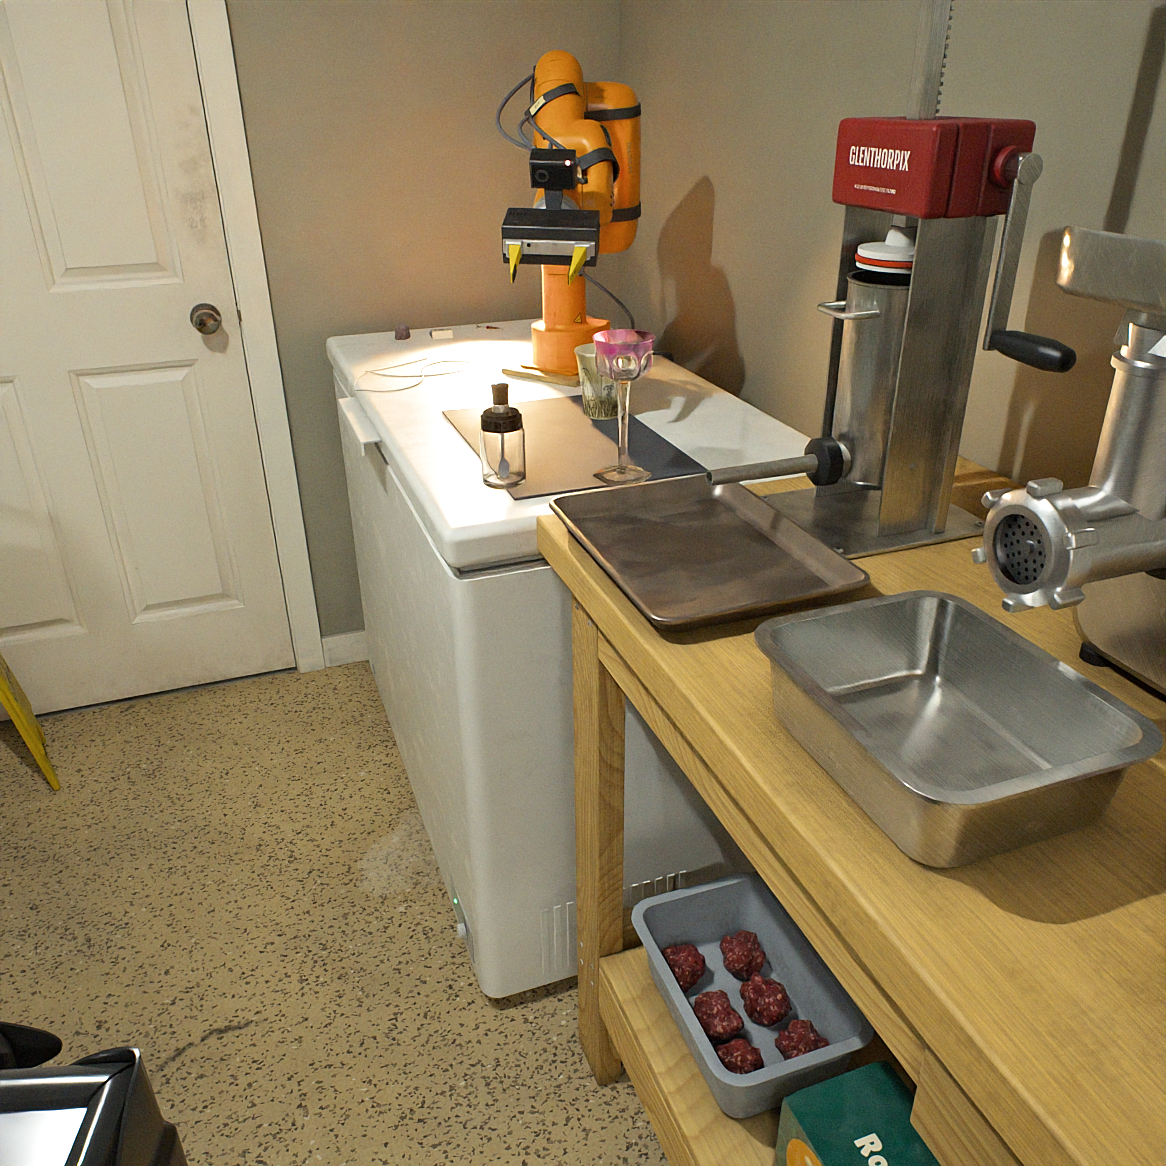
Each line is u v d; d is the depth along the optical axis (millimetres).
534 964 1613
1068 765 634
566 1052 1566
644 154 2176
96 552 2281
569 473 1397
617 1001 1330
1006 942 601
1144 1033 543
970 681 820
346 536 2476
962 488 1262
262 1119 1470
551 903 1566
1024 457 1274
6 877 1924
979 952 595
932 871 655
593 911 1365
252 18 1946
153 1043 1588
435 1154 1419
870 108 1443
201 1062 1556
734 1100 1138
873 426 1084
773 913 1345
